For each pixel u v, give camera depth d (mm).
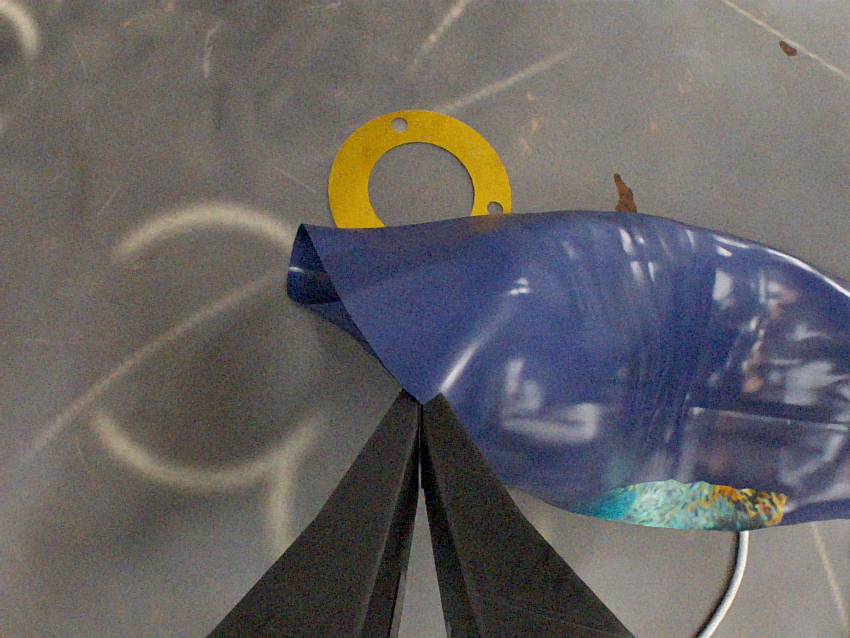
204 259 171
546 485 127
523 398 116
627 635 53
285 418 166
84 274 162
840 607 189
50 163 166
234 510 158
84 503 149
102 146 171
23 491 146
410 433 87
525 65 206
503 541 66
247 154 180
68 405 154
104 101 174
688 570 180
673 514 173
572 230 141
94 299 162
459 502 73
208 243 172
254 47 188
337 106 189
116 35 179
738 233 210
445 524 73
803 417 168
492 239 131
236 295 170
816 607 187
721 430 178
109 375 158
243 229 175
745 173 218
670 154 211
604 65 214
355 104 190
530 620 55
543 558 63
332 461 166
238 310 170
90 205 166
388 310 111
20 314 156
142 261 167
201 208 173
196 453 159
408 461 81
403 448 83
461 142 193
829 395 164
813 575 189
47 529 145
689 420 176
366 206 183
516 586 60
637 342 136
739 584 182
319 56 191
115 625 144
